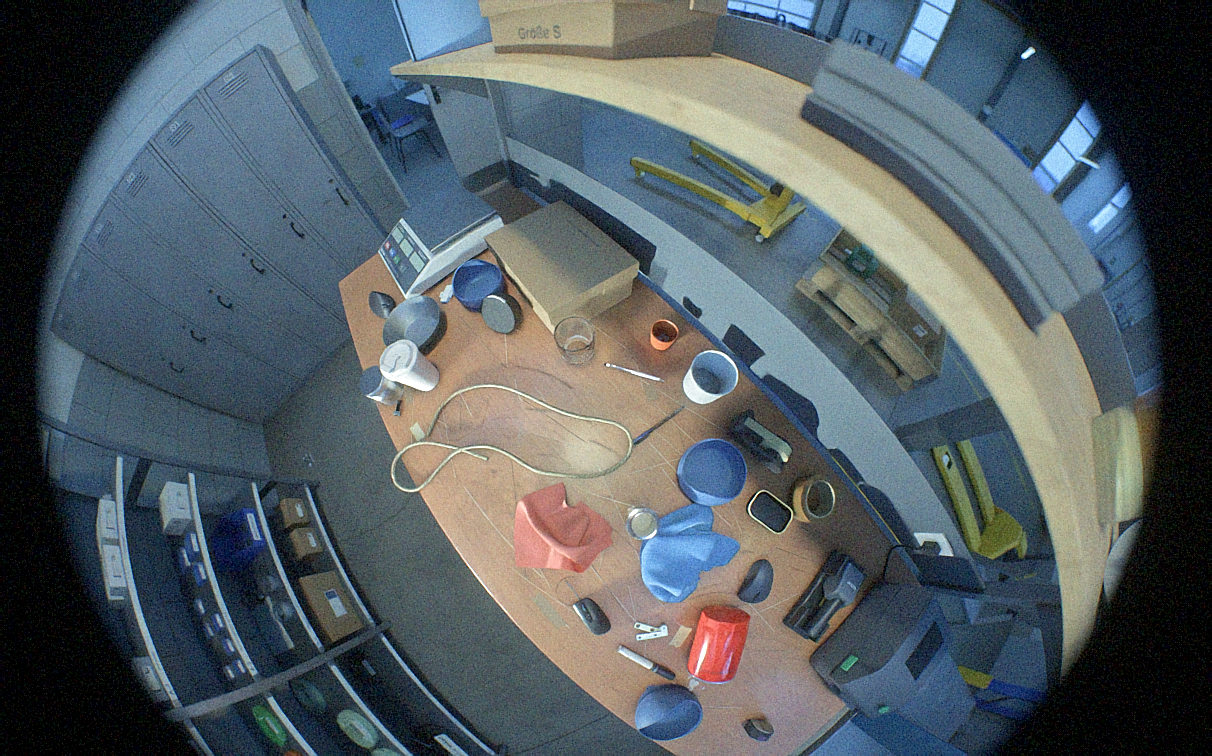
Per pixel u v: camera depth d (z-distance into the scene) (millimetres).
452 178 2434
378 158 1366
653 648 408
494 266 687
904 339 1299
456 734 660
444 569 1171
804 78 178
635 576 471
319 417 1475
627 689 369
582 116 2988
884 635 269
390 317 644
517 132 1713
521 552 488
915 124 64
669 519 500
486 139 1916
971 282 67
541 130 1822
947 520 296
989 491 1095
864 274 1639
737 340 606
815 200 107
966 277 68
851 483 542
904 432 1277
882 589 373
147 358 456
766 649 386
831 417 488
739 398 604
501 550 491
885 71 54
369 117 2788
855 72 66
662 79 133
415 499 1308
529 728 798
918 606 259
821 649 355
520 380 628
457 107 1533
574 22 144
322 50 552
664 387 617
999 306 63
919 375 1312
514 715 834
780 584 445
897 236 83
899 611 288
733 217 2096
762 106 120
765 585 418
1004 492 1051
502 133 731
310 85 614
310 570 974
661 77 136
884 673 201
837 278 1489
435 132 3098
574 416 588
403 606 1067
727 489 513
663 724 314
